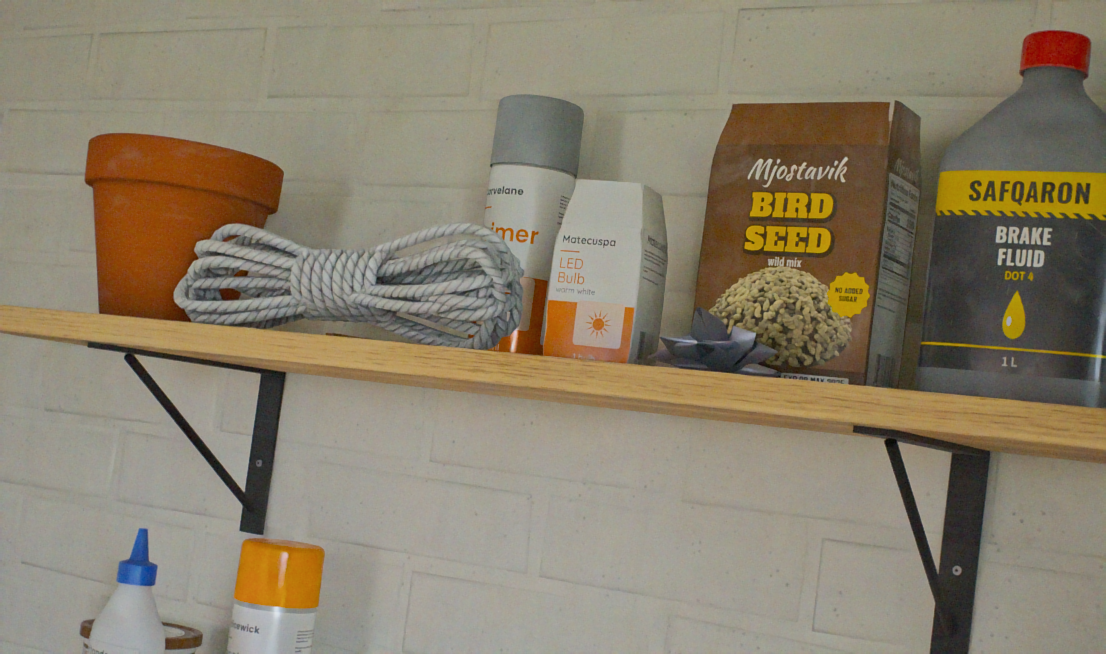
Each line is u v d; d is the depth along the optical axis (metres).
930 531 1.012
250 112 1.362
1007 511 0.987
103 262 1.183
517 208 1.098
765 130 0.987
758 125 0.991
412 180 1.262
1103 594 0.953
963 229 0.894
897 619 1.016
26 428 1.457
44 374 1.457
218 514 1.324
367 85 1.297
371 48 1.299
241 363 1.198
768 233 0.974
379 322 1.048
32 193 1.494
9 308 1.139
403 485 1.229
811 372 0.947
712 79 1.133
